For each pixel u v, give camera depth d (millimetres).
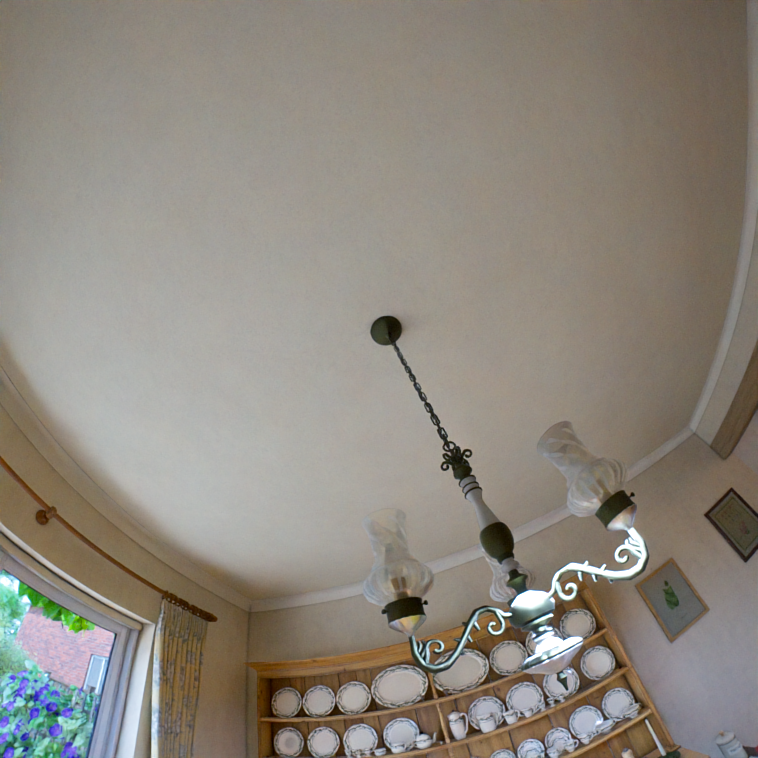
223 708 1252
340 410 1280
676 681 764
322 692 1502
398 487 1615
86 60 400
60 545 928
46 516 874
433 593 2059
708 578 1147
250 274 937
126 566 1297
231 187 782
